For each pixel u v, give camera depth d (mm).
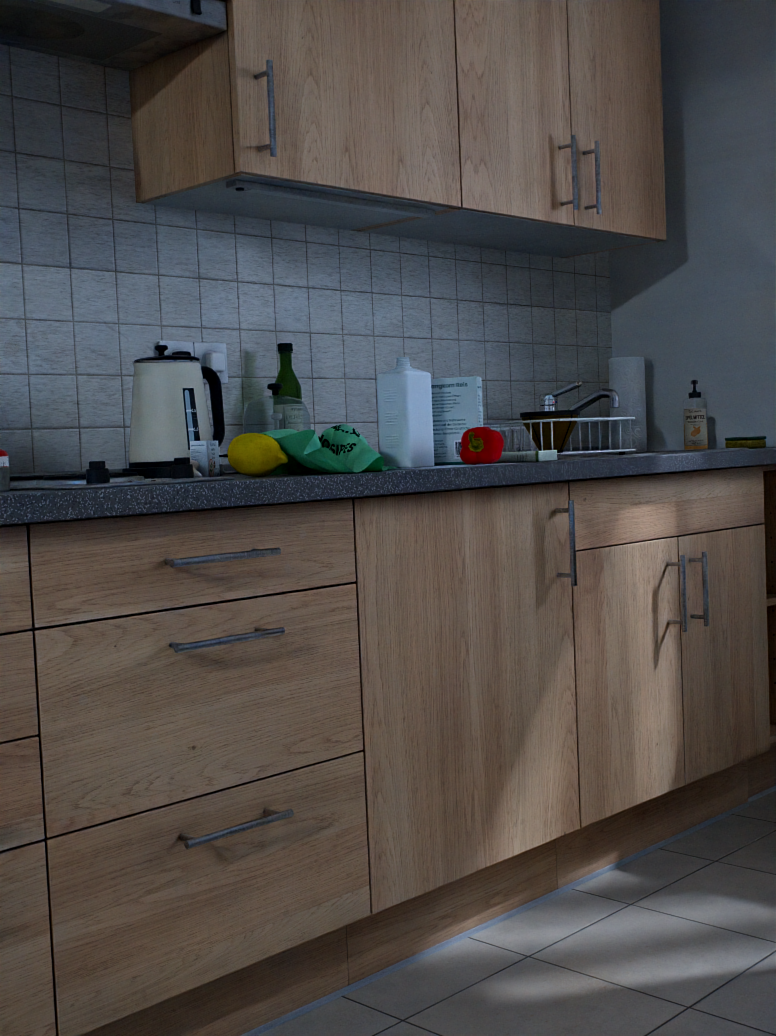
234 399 2645
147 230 2486
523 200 2812
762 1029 1985
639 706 2708
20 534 1660
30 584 1678
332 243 2841
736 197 3322
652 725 2745
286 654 1992
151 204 2491
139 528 1793
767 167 3255
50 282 2334
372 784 2132
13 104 2278
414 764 2206
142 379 2238
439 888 2353
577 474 2475
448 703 2268
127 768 1783
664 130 3458
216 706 1894
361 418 2911
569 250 3324
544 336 3400
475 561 2318
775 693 3319
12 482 2013
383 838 2152
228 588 1909
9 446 2278
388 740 2159
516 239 3108
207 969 1887
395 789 2172
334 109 2400
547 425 2682
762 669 3094
